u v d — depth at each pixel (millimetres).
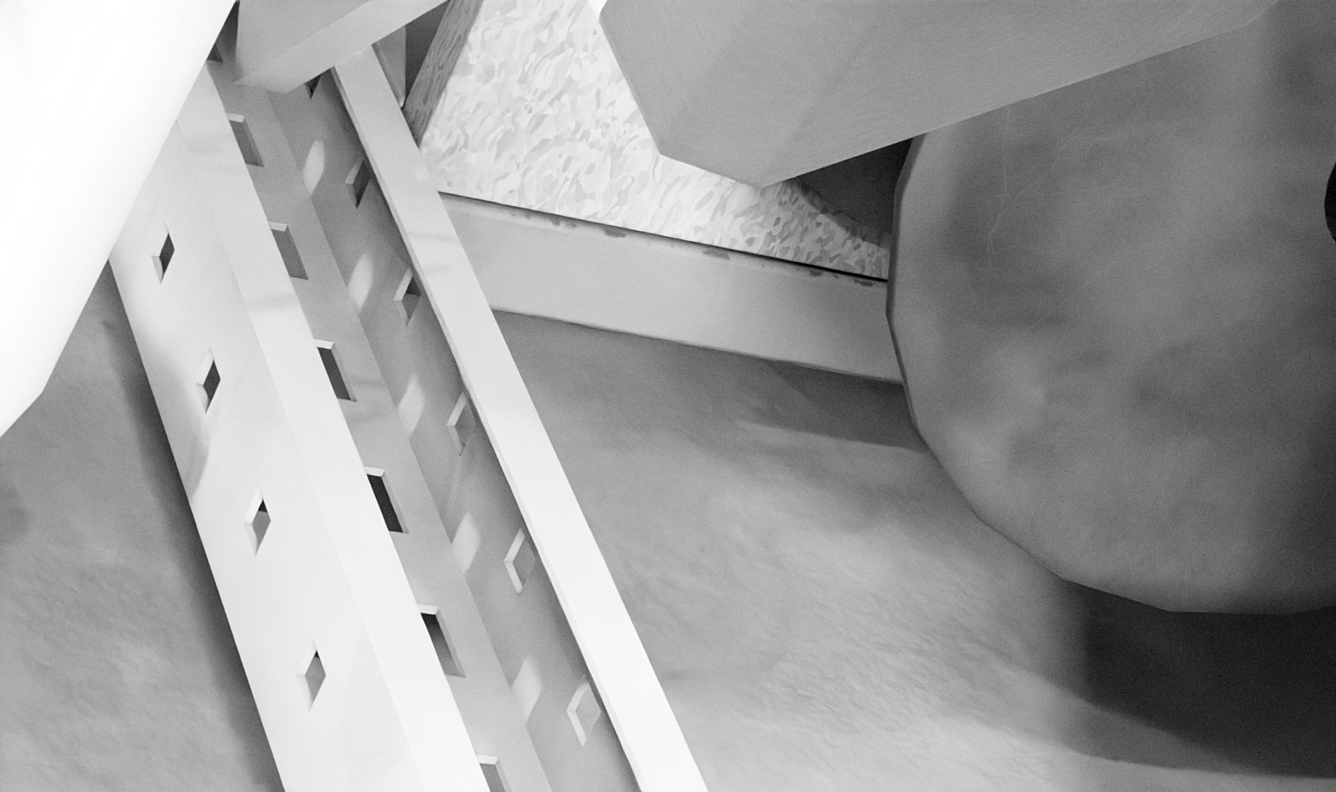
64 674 859
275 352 856
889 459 1090
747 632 988
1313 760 1051
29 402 582
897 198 827
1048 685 1027
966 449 873
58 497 913
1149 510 903
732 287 1022
